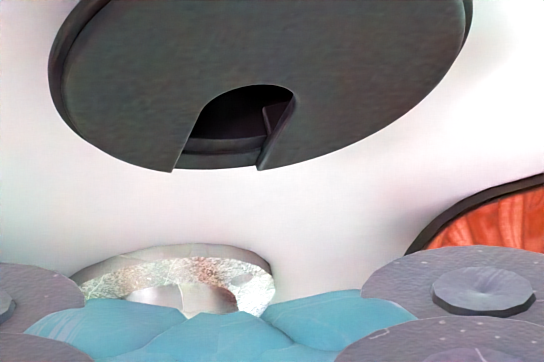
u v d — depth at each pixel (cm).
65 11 23.6
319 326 8.0
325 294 8.7
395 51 23.6
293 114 24.9
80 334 8.0
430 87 25.0
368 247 35.7
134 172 29.3
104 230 31.6
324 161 30.7
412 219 34.6
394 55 23.7
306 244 34.7
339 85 24.3
